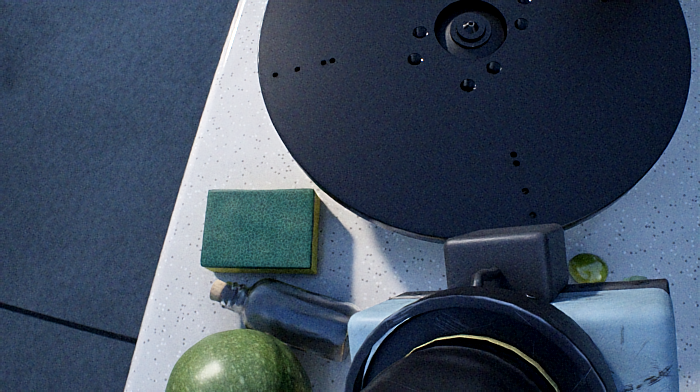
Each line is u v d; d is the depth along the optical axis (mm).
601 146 347
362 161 365
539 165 348
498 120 362
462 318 139
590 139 349
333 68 390
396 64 385
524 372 128
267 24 410
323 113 380
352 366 149
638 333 141
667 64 358
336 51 395
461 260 173
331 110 380
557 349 128
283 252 399
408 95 376
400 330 147
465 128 363
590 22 376
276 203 411
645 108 350
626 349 142
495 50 385
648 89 354
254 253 401
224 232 410
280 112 385
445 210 347
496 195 346
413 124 369
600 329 145
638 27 369
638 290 162
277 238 403
